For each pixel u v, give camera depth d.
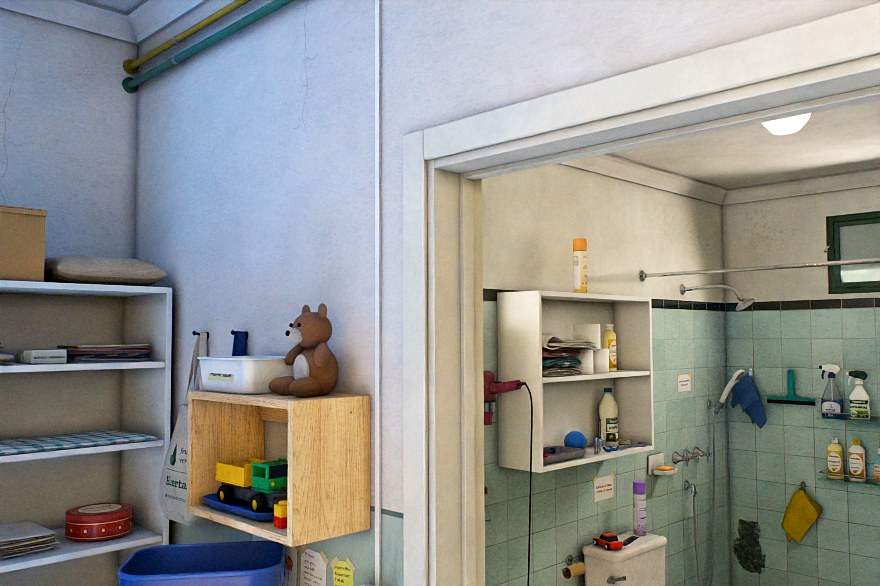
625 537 3.400
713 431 4.133
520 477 3.027
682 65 1.226
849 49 1.052
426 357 1.628
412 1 1.710
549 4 1.439
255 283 2.129
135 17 2.630
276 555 1.929
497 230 2.990
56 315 2.484
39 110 2.490
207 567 1.923
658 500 3.753
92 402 2.553
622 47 1.324
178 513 2.199
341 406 1.704
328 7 1.932
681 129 1.325
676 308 3.956
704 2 1.221
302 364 1.740
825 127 3.017
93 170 2.603
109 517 2.313
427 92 1.666
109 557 2.571
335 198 1.884
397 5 1.745
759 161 3.602
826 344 3.954
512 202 3.061
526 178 3.130
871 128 3.035
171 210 2.504
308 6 1.994
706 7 1.218
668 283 3.908
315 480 1.648
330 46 1.920
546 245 3.206
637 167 3.636
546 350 2.891
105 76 2.645
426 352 1.629
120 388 2.619
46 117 2.505
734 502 4.265
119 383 2.618
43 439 2.317
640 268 3.724
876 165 3.699
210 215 2.321
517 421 2.878
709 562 4.094
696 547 3.914
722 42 1.197
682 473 3.930
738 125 1.274
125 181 2.679
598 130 1.351
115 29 2.653
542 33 1.448
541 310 2.839
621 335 3.474
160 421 2.406
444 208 1.659
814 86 1.113
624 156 3.489
